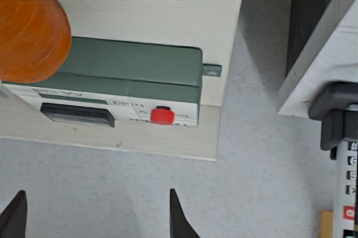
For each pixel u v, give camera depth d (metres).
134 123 0.580
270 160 0.591
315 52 0.393
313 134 0.595
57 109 0.444
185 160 0.595
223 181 0.589
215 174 0.591
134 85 0.392
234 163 0.592
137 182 0.592
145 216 0.584
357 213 0.363
